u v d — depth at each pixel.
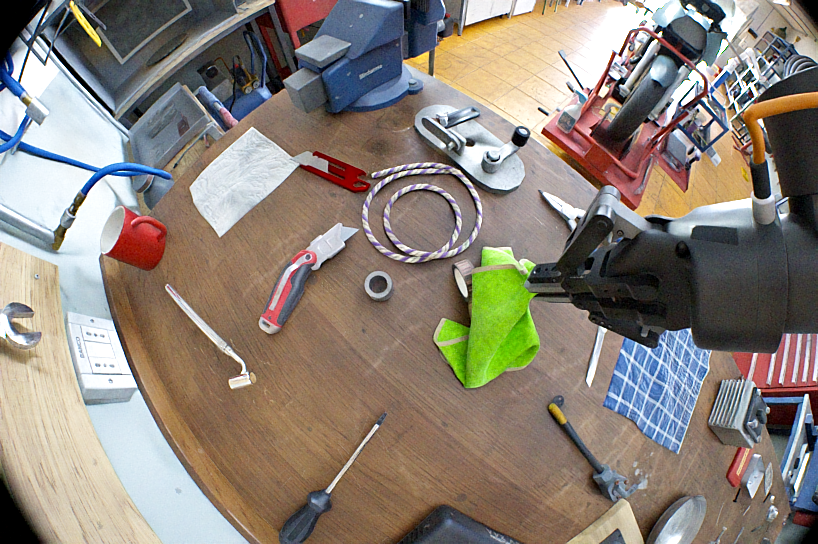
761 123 1.615
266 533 0.198
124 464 0.125
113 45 0.418
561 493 0.238
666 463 0.237
